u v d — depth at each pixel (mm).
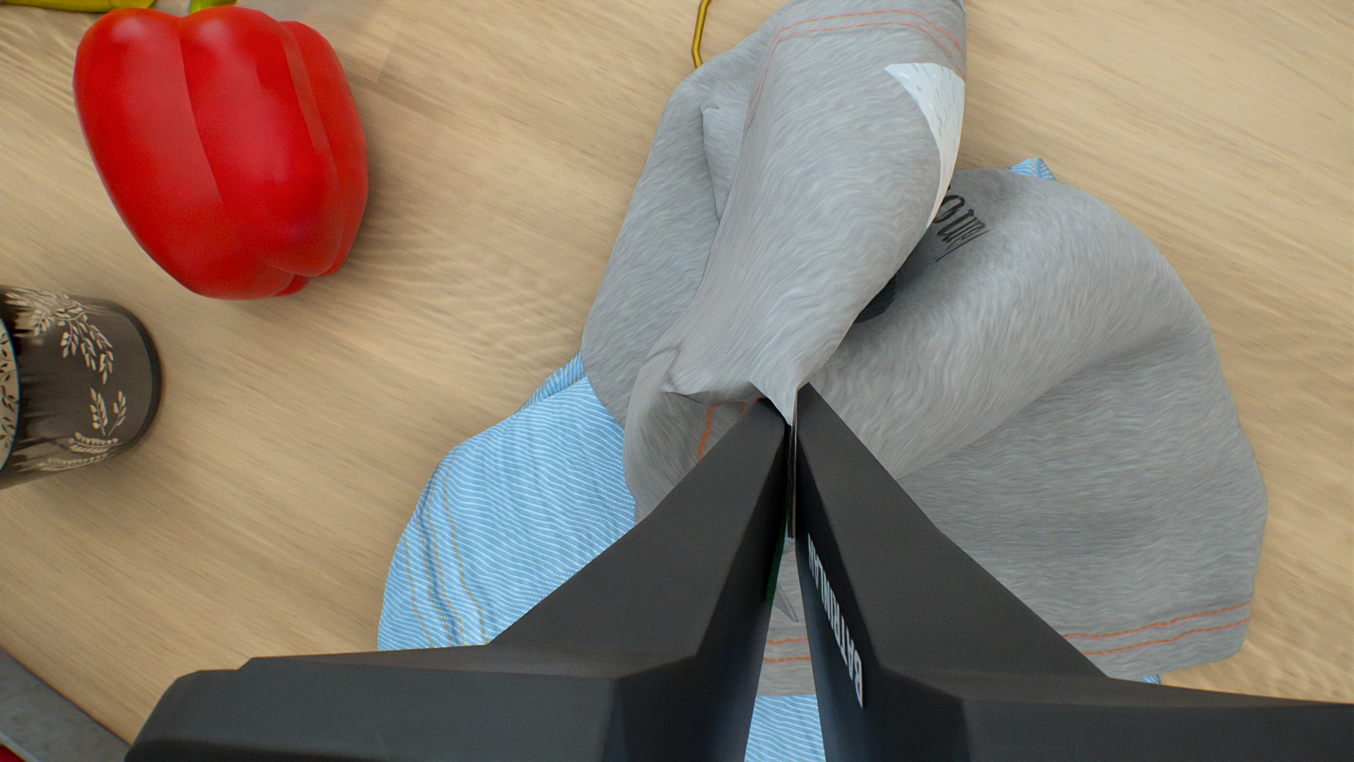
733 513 92
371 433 322
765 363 117
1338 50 263
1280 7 266
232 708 52
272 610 331
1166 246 275
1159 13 272
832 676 95
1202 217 273
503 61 307
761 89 216
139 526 339
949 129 191
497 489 275
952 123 197
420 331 317
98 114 251
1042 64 279
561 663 60
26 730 319
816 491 98
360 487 323
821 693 104
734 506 94
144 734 52
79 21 336
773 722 277
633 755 58
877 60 185
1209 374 245
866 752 79
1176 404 244
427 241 315
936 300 167
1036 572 274
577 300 307
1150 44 273
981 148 283
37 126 341
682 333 184
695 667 73
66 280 341
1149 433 246
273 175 259
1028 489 256
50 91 339
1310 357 269
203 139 256
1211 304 274
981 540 271
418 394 318
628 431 164
